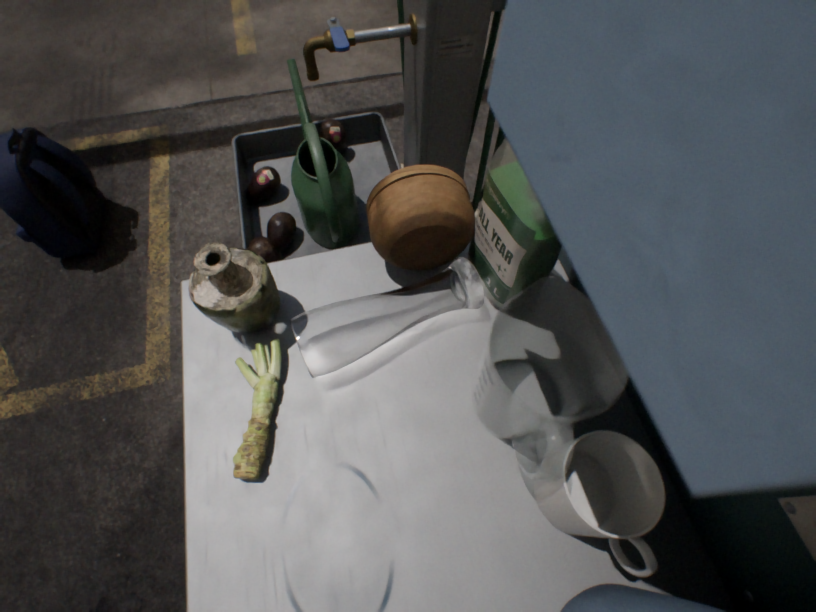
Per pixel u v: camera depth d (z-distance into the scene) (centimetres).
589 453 44.4
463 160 104.5
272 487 43.5
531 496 43.4
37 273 162.6
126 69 219.6
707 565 40.8
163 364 146.4
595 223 18.3
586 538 41.7
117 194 181.1
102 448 133.4
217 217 176.1
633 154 15.2
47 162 147.2
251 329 48.6
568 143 18.9
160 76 217.3
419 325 52.2
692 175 12.9
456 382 48.9
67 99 208.3
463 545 41.3
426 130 93.6
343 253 57.0
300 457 44.9
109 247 168.5
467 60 81.2
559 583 40.0
